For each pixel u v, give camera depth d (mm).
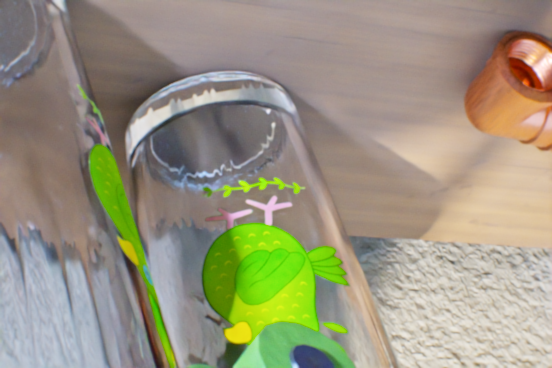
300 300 411
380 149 532
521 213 600
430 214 583
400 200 568
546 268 662
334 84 489
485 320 624
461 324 616
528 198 590
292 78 480
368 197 560
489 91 484
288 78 480
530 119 493
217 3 438
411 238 598
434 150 541
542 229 617
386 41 474
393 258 621
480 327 620
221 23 447
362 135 521
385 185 555
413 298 612
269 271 416
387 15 462
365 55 478
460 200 579
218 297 413
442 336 607
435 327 608
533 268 658
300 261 421
